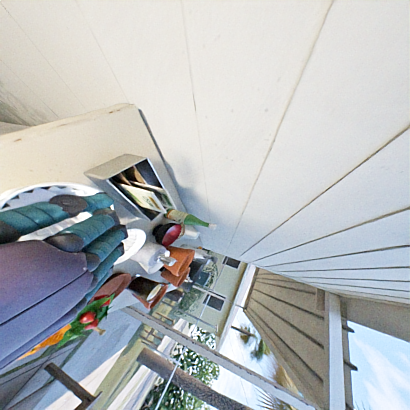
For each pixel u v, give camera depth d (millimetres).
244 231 682
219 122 237
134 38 178
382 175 222
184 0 138
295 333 1732
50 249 62
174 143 319
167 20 156
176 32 163
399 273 510
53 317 64
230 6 133
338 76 148
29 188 125
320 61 142
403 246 366
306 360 1418
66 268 66
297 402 951
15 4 188
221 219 647
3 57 269
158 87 222
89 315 231
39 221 71
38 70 272
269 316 2519
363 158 214
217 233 892
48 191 179
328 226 404
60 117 375
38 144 164
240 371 1049
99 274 92
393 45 122
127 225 350
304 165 255
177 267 512
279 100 186
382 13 111
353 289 979
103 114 207
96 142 214
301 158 245
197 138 288
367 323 1083
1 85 344
